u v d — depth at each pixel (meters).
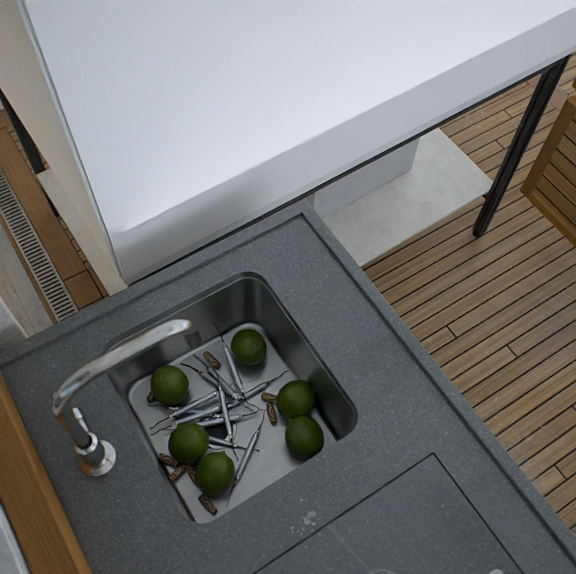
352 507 0.947
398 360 1.044
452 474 0.959
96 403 0.998
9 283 2.144
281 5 0.939
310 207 1.175
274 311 1.149
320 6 0.985
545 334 2.105
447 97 1.401
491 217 2.190
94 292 2.140
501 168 1.994
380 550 0.906
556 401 1.996
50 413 0.989
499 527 0.924
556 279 2.206
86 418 0.986
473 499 0.942
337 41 1.065
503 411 1.976
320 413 1.169
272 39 0.979
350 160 1.366
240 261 1.127
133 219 1.106
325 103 1.171
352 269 1.114
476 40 1.300
